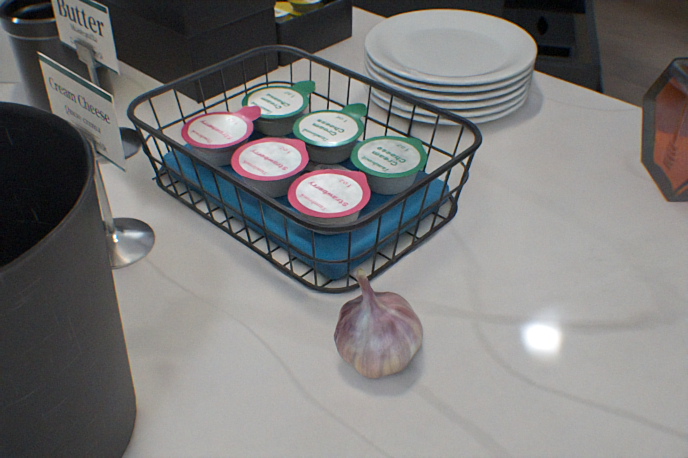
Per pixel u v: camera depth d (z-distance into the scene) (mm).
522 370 443
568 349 457
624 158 631
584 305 488
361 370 423
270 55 754
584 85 1915
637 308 485
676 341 462
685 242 540
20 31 626
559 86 738
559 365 446
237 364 448
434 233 550
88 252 312
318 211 493
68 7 582
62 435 334
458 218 564
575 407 421
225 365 447
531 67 661
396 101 661
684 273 513
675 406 422
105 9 541
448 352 455
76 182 361
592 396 428
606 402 424
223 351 456
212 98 721
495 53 687
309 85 635
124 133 654
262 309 486
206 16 668
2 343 280
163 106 708
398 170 532
